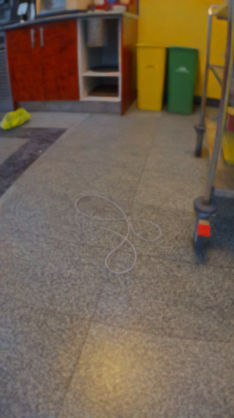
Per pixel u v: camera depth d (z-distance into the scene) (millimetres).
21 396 536
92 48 2099
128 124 1983
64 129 1921
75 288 841
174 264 923
